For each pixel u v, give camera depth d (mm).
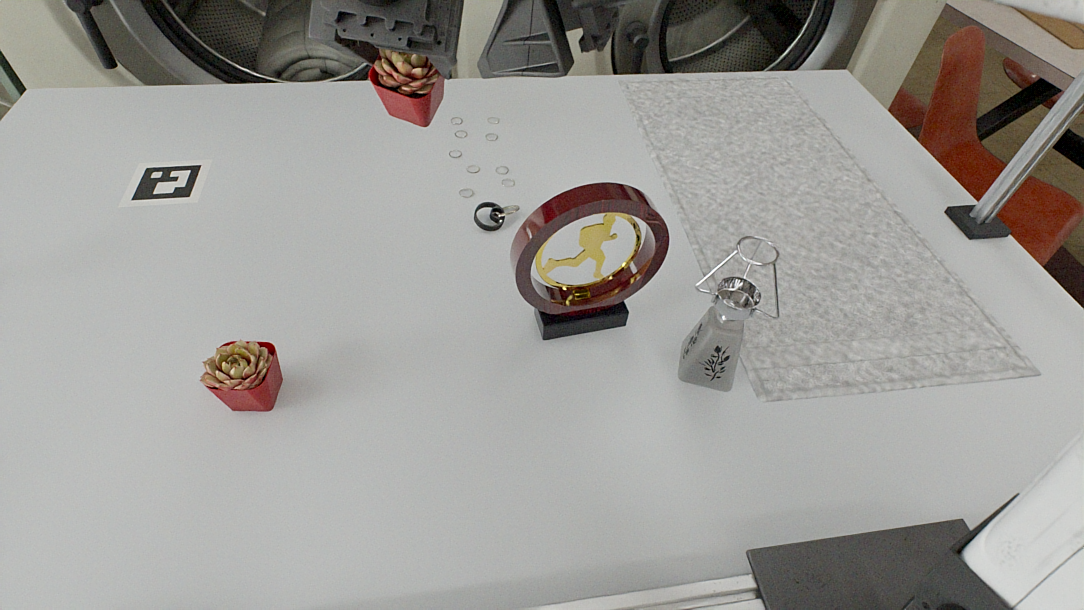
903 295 710
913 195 855
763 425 583
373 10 396
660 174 848
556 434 564
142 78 1069
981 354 654
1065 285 2058
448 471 533
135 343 607
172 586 457
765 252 748
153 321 628
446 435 557
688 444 564
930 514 531
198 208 751
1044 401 621
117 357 595
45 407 553
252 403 546
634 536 503
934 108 1570
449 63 431
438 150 865
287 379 588
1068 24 1735
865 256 753
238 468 524
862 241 773
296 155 838
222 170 806
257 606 451
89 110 884
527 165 852
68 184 769
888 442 578
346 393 581
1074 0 205
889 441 579
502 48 418
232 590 458
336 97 947
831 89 1056
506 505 515
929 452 573
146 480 512
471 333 640
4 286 648
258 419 557
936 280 731
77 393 565
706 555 496
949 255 770
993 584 304
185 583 459
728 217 791
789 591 446
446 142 880
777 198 825
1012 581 297
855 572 458
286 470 525
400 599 460
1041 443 587
